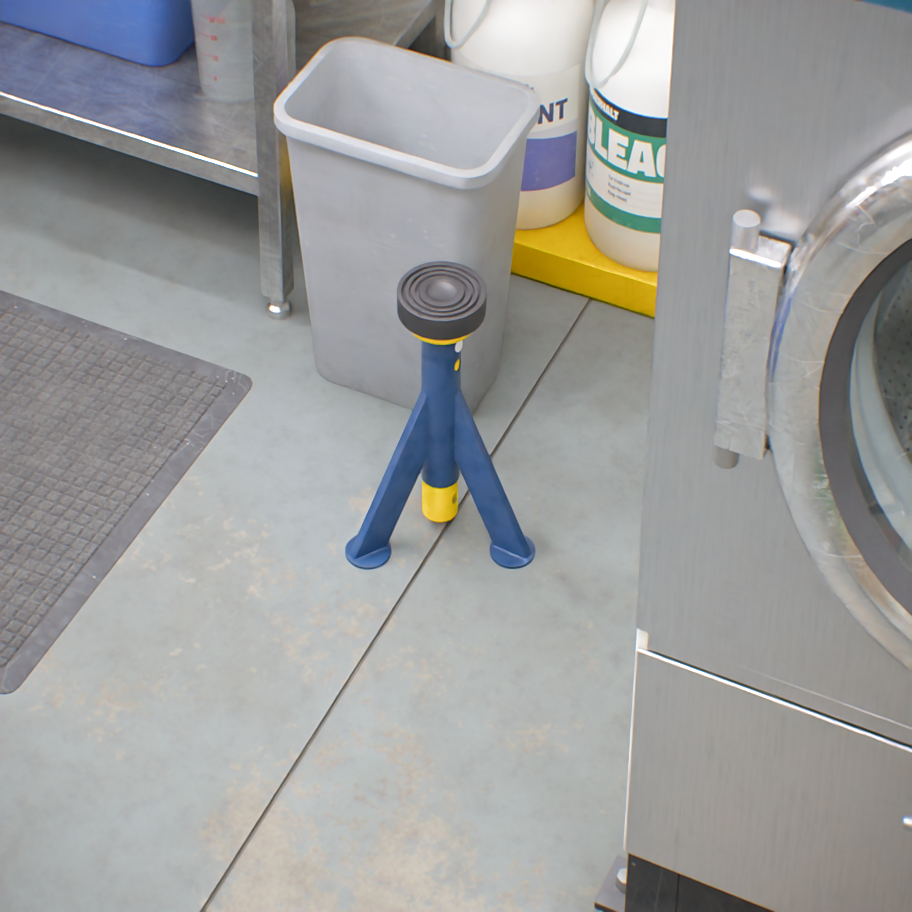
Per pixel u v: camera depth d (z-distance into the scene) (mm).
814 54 2005
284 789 2823
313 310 3317
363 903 2702
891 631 2186
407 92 3287
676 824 2491
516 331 3462
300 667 2968
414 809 2803
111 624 3018
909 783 2329
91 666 2965
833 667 2303
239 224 3643
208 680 2950
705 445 2245
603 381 3382
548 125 3489
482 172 3065
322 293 3287
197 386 3351
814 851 2425
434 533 3148
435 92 3268
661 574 2342
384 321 3264
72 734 2882
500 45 3426
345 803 2809
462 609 3046
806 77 2018
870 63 1986
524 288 3537
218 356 3411
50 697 2926
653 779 2476
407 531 3150
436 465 3088
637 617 2381
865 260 2018
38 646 2984
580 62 3474
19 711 2908
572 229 3581
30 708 2912
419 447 3074
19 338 3423
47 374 3365
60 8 3567
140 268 3559
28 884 2717
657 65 3342
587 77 3508
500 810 2804
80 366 3379
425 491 3124
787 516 2242
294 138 3143
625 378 3388
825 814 2395
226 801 2809
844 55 1993
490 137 3259
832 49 1995
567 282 3522
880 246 2006
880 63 1982
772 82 2034
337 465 3244
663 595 2353
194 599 3052
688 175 2114
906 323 2590
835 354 2090
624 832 2538
